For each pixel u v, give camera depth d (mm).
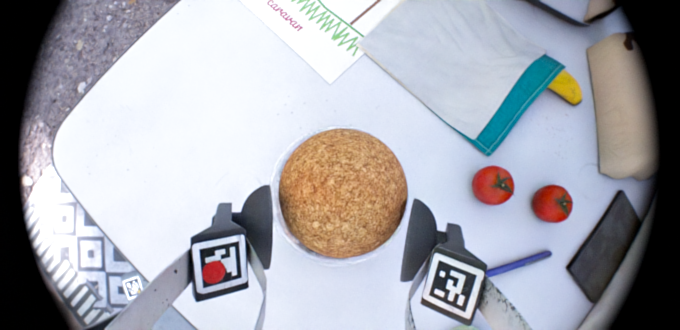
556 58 377
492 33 372
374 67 356
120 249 302
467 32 369
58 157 313
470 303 90
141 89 334
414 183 334
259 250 114
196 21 353
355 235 121
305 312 304
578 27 390
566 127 359
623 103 324
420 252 114
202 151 326
